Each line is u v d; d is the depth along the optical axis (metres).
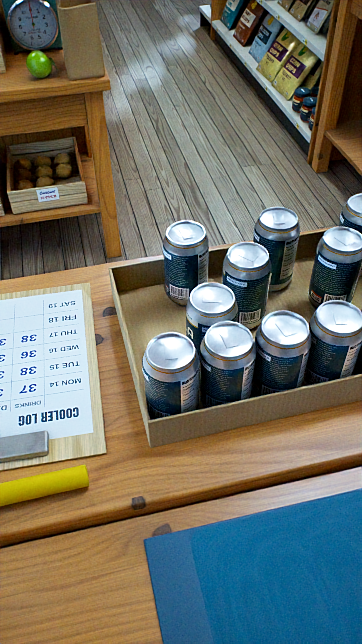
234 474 0.646
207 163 2.729
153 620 0.557
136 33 4.052
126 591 0.577
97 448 0.670
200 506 0.641
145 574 0.589
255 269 0.717
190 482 0.640
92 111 1.789
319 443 0.673
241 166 2.702
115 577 0.587
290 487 0.654
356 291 0.855
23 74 1.747
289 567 0.584
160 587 0.576
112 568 0.594
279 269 0.817
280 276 0.828
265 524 0.618
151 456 0.665
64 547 0.611
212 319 0.662
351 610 0.553
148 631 0.550
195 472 0.649
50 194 2.004
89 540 0.616
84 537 0.618
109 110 3.169
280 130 2.951
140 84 3.413
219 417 0.662
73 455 0.664
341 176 2.616
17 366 0.764
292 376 0.654
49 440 0.680
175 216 2.420
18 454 0.656
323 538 0.605
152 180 2.631
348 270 0.750
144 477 0.646
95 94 1.753
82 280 0.894
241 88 3.337
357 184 2.564
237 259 0.730
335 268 0.750
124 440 0.682
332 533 0.608
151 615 0.560
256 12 3.357
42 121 1.780
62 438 0.682
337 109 2.424
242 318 0.774
